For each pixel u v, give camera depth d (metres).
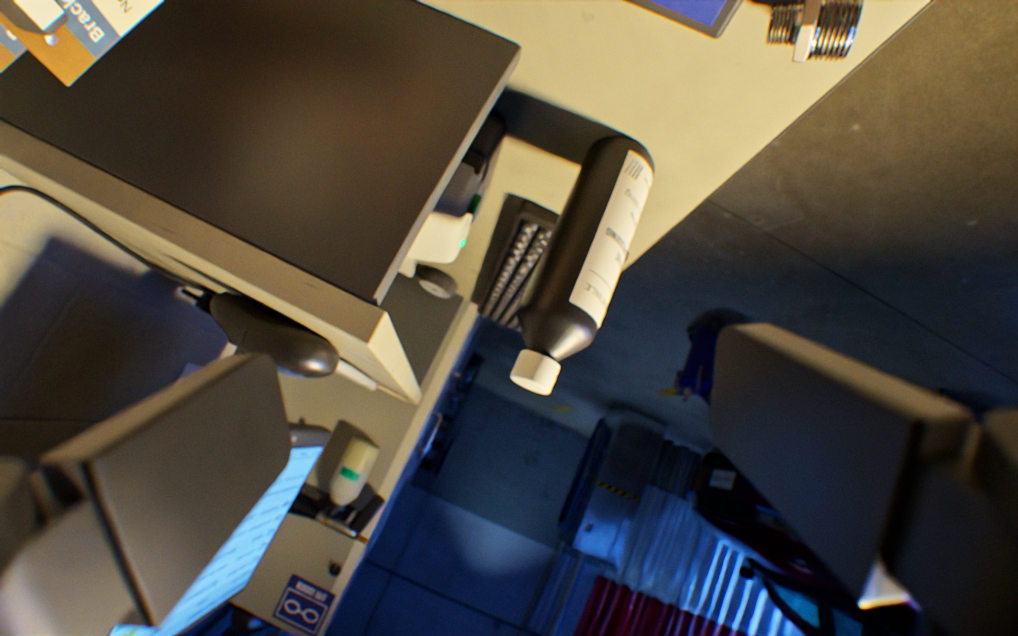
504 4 0.267
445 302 0.889
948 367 1.727
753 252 1.712
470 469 8.846
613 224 0.305
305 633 0.981
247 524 0.507
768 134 0.267
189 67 0.257
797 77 0.225
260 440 0.066
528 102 0.341
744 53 0.227
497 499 8.766
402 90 0.271
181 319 0.708
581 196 0.317
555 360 0.299
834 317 1.825
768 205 1.450
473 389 9.241
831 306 1.768
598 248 0.298
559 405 7.195
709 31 0.213
